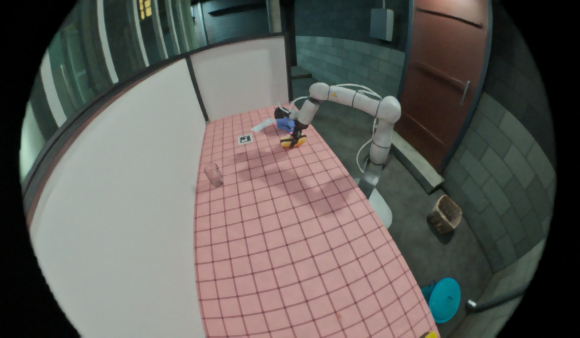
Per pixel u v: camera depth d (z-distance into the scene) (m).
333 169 0.758
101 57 0.219
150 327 0.140
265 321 0.342
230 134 1.029
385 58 1.701
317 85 0.632
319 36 3.050
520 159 0.354
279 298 0.397
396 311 0.307
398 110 0.510
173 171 0.540
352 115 2.547
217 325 0.320
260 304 0.383
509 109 0.391
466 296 0.513
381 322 0.295
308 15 3.050
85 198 0.133
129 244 0.220
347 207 0.611
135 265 0.210
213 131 1.080
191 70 0.865
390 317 0.298
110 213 0.193
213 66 0.927
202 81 0.970
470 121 0.869
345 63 2.615
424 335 0.194
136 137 0.336
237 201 0.664
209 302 0.375
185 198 0.588
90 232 0.123
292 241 0.534
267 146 0.909
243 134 1.015
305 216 0.600
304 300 0.389
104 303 0.076
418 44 1.096
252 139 0.967
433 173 1.411
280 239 0.542
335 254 0.488
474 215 0.924
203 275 0.442
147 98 0.400
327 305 0.370
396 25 1.242
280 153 0.860
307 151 0.858
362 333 0.283
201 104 1.061
